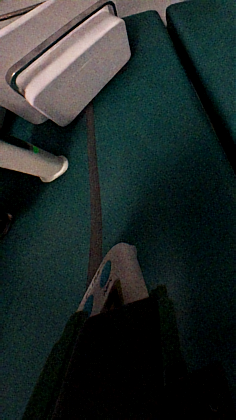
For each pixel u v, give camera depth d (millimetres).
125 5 638
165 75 349
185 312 150
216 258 167
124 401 51
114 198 210
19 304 163
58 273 170
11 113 305
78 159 247
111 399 52
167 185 220
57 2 222
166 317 95
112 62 321
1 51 182
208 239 177
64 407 51
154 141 264
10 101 214
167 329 91
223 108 298
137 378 54
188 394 69
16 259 180
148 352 59
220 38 408
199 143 257
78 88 267
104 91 332
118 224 191
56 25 236
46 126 285
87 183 223
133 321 66
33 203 209
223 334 143
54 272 171
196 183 219
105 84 331
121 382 54
